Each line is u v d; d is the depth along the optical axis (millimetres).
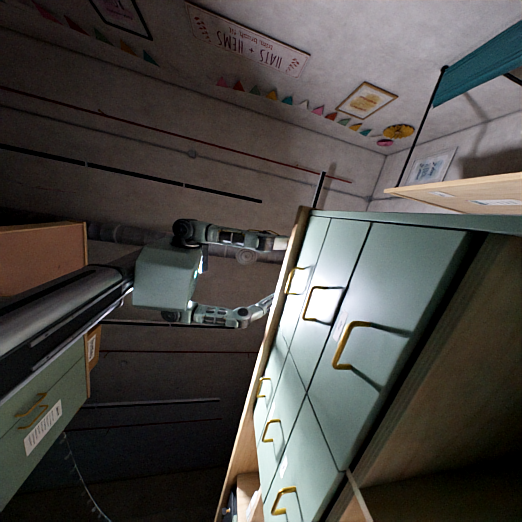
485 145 2065
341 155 3275
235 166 3011
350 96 2087
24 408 852
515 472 357
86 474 4533
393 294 269
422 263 237
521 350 251
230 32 1609
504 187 1177
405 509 279
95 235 2603
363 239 346
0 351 275
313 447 387
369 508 273
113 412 4099
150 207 2965
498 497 315
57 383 1021
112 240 2680
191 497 4761
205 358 4109
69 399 1138
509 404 298
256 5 1376
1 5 1817
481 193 1371
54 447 4095
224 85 2291
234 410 4809
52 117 2420
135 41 1934
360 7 1264
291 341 578
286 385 557
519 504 311
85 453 4317
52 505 4255
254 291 3809
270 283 3821
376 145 3133
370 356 289
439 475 329
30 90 2306
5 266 1068
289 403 520
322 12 1338
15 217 2375
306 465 399
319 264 487
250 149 2974
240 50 1771
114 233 2636
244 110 2794
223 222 3255
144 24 1693
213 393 4483
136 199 2893
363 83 1872
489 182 1136
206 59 1988
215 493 4905
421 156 2773
